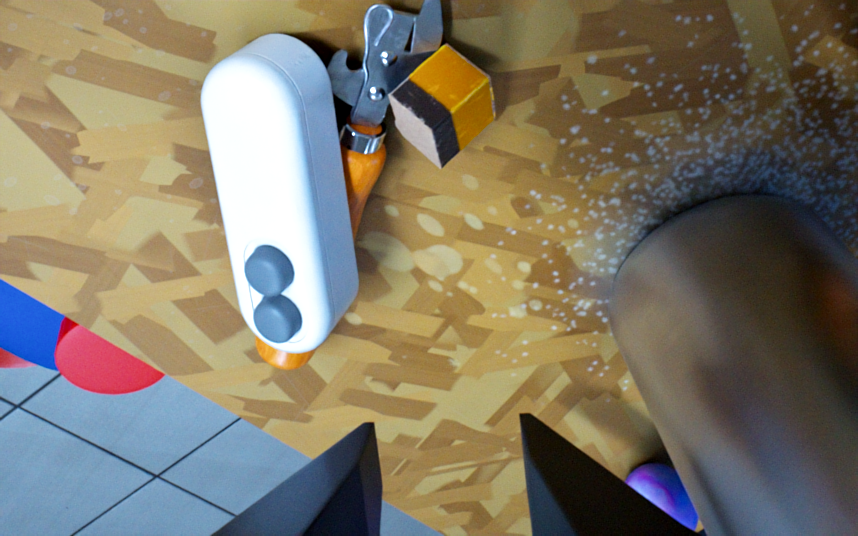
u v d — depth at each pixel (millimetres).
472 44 290
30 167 287
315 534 86
